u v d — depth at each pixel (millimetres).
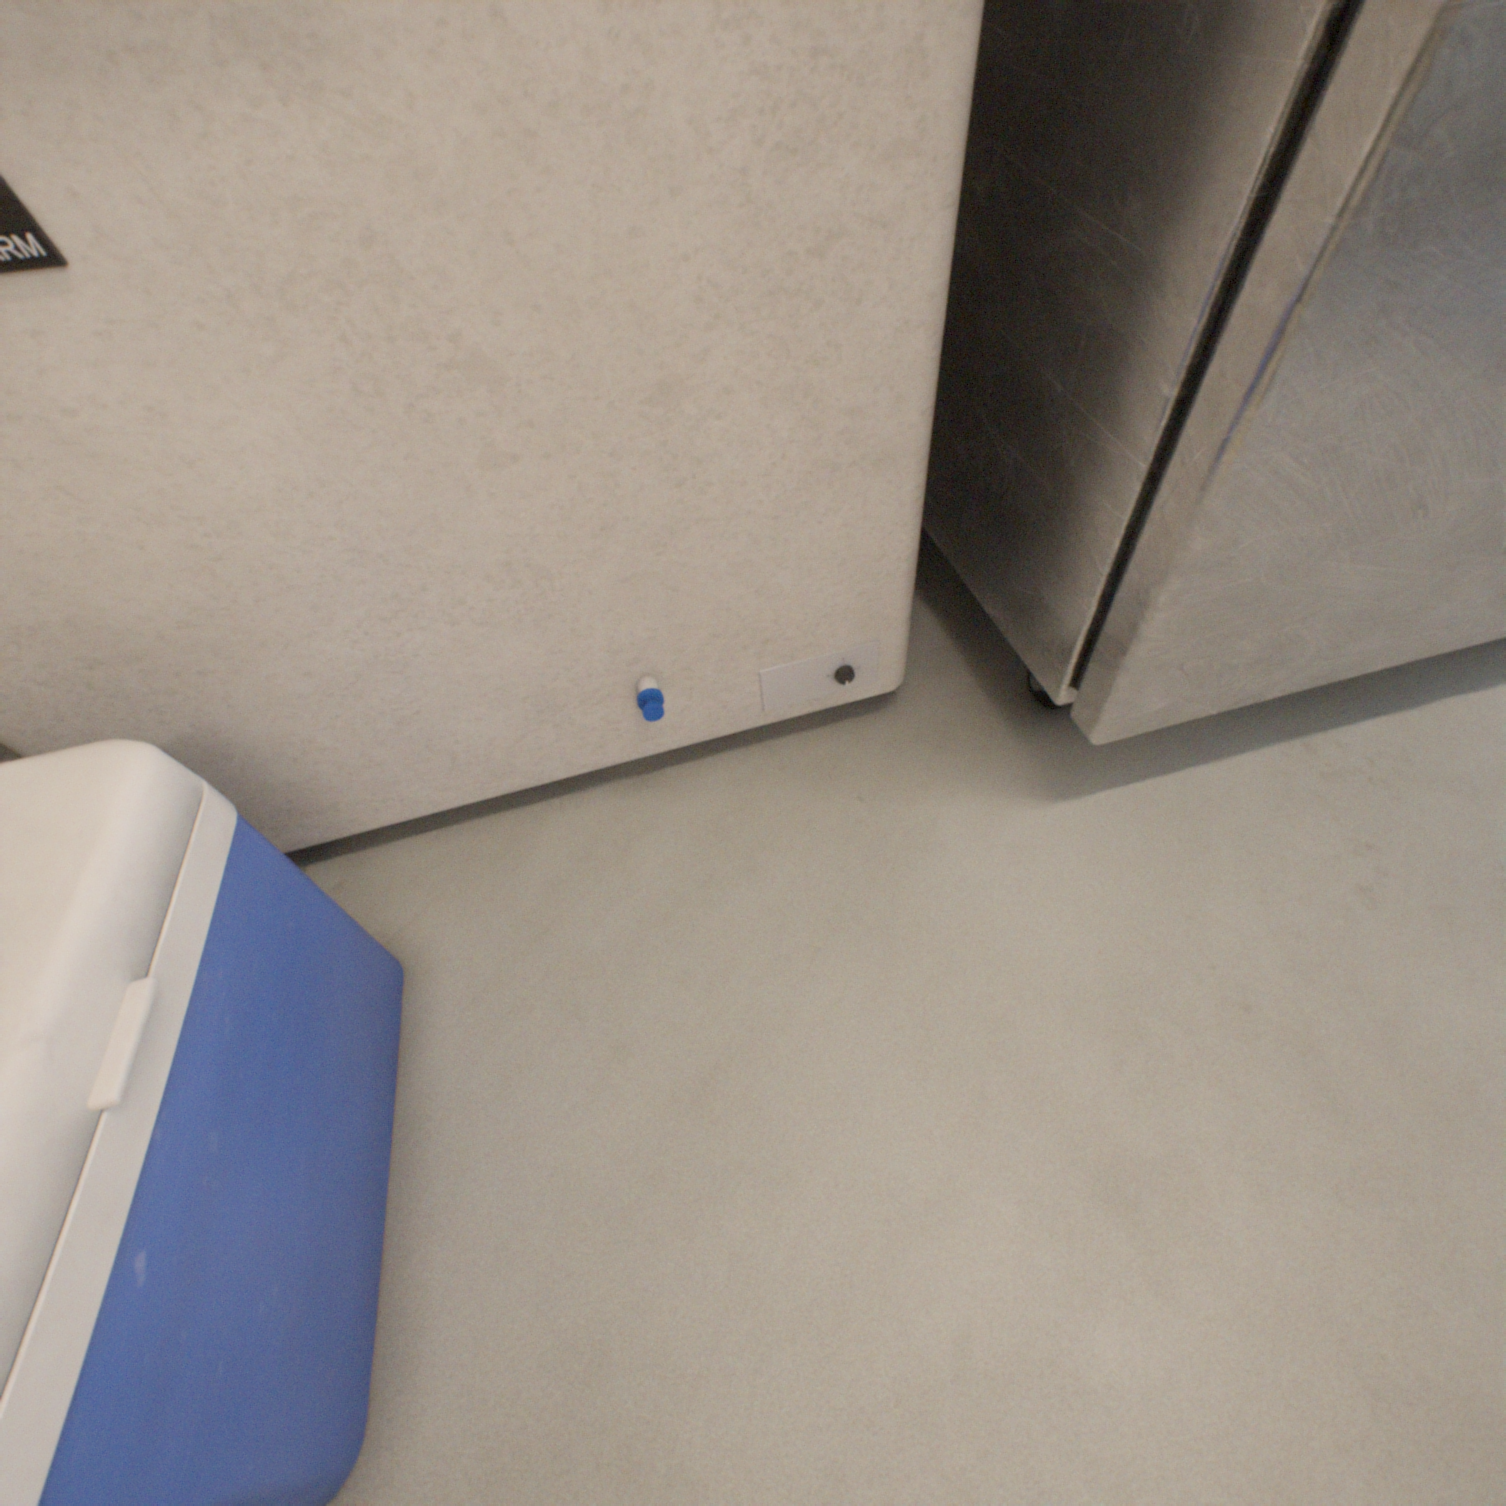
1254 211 450
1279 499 543
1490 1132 621
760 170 489
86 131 409
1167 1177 615
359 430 542
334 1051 626
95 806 475
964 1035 696
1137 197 521
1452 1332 551
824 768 911
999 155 657
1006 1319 569
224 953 522
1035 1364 553
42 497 528
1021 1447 529
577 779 939
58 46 388
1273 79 417
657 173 476
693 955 772
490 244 481
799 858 833
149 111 409
